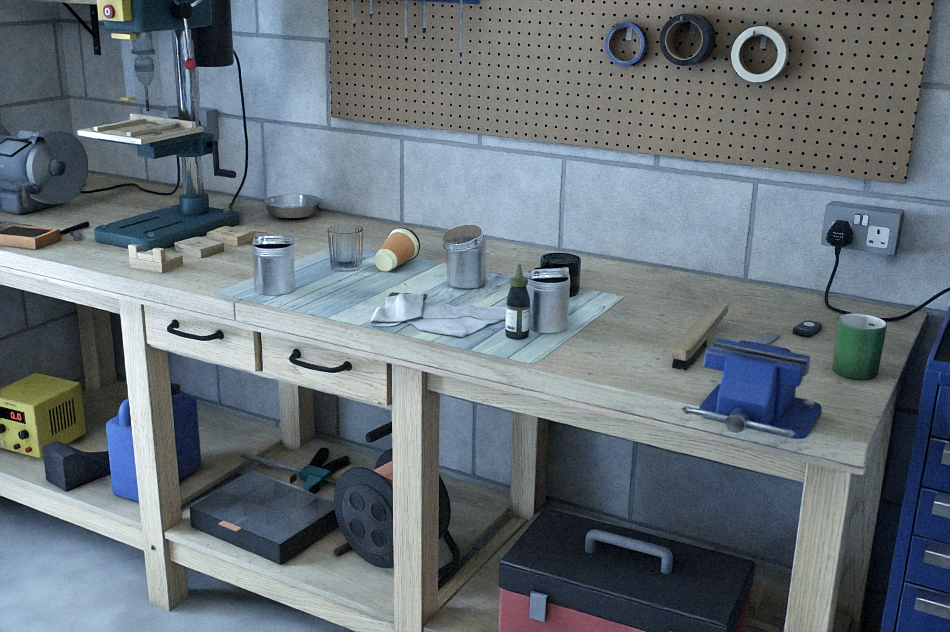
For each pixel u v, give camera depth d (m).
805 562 1.753
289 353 2.186
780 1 2.106
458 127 2.547
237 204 2.901
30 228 2.545
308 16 2.697
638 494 2.623
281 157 2.871
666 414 1.728
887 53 2.038
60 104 3.183
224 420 3.156
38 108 3.117
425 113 2.580
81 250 2.460
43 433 2.880
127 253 2.443
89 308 3.286
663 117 2.291
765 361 1.550
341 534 2.569
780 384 1.595
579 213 2.482
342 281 2.271
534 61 2.401
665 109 2.284
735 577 2.074
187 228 2.538
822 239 2.178
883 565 2.364
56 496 2.740
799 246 2.252
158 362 2.448
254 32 2.795
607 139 2.369
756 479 2.455
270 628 2.584
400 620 2.251
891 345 1.972
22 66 3.044
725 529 2.532
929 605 1.796
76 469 2.744
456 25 2.471
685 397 1.731
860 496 2.240
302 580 2.383
